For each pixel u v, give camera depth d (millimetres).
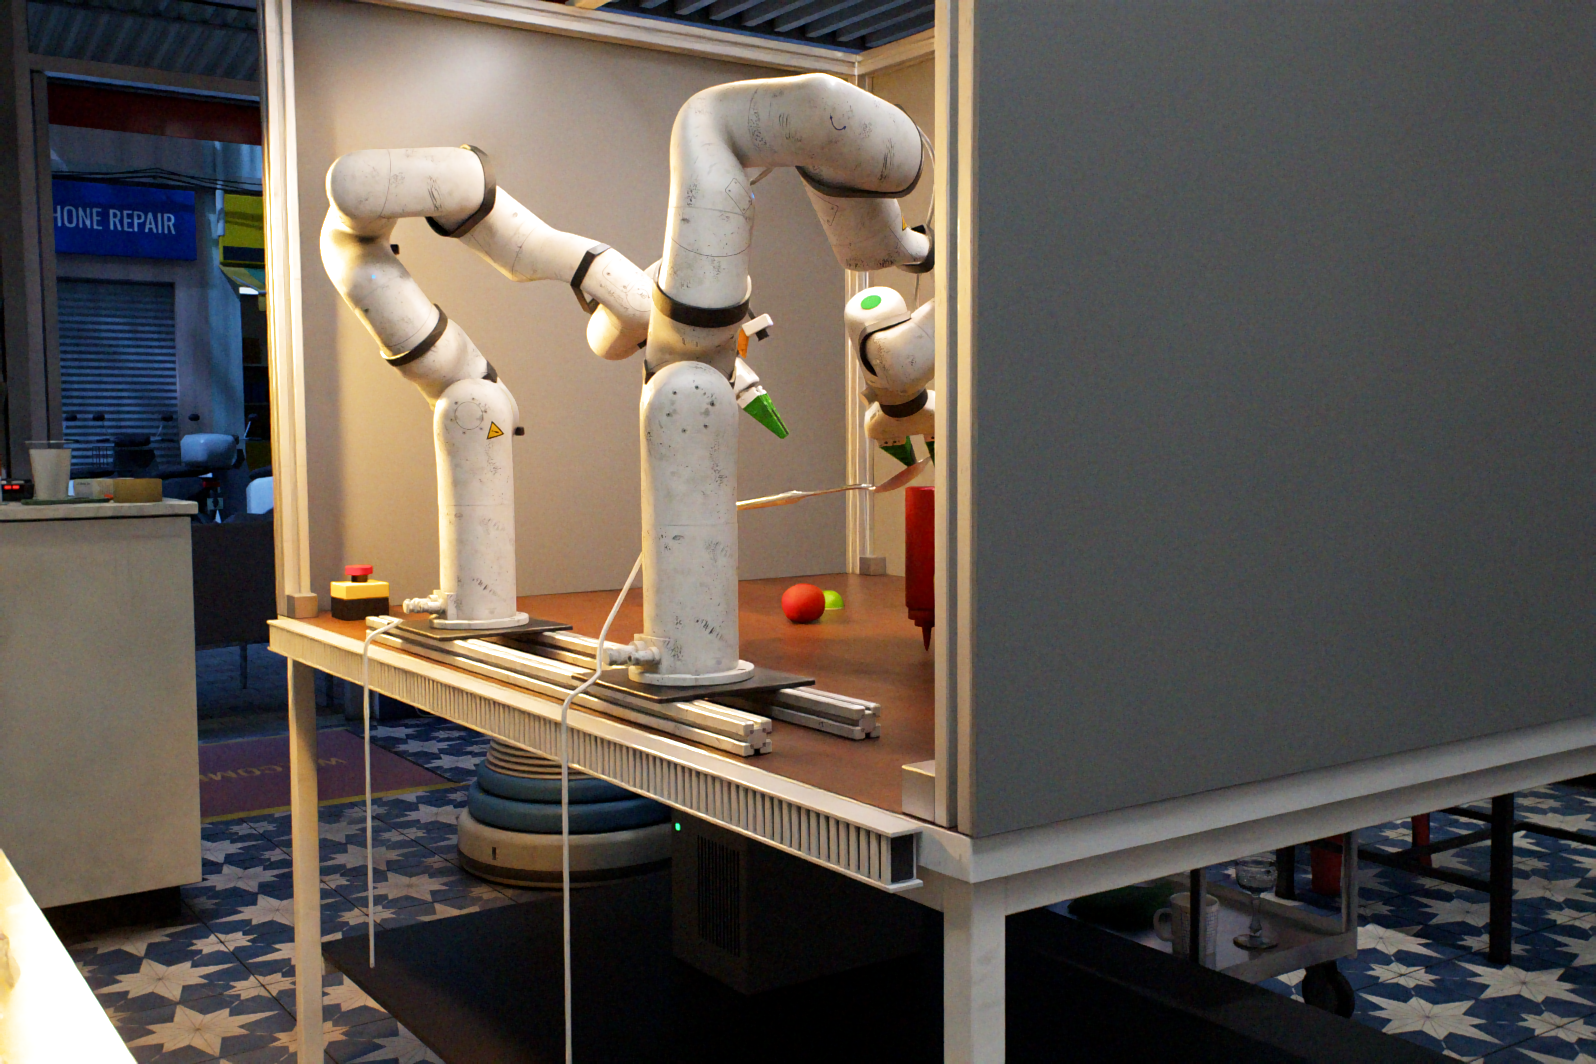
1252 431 1196
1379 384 1285
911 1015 2131
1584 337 1459
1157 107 1117
